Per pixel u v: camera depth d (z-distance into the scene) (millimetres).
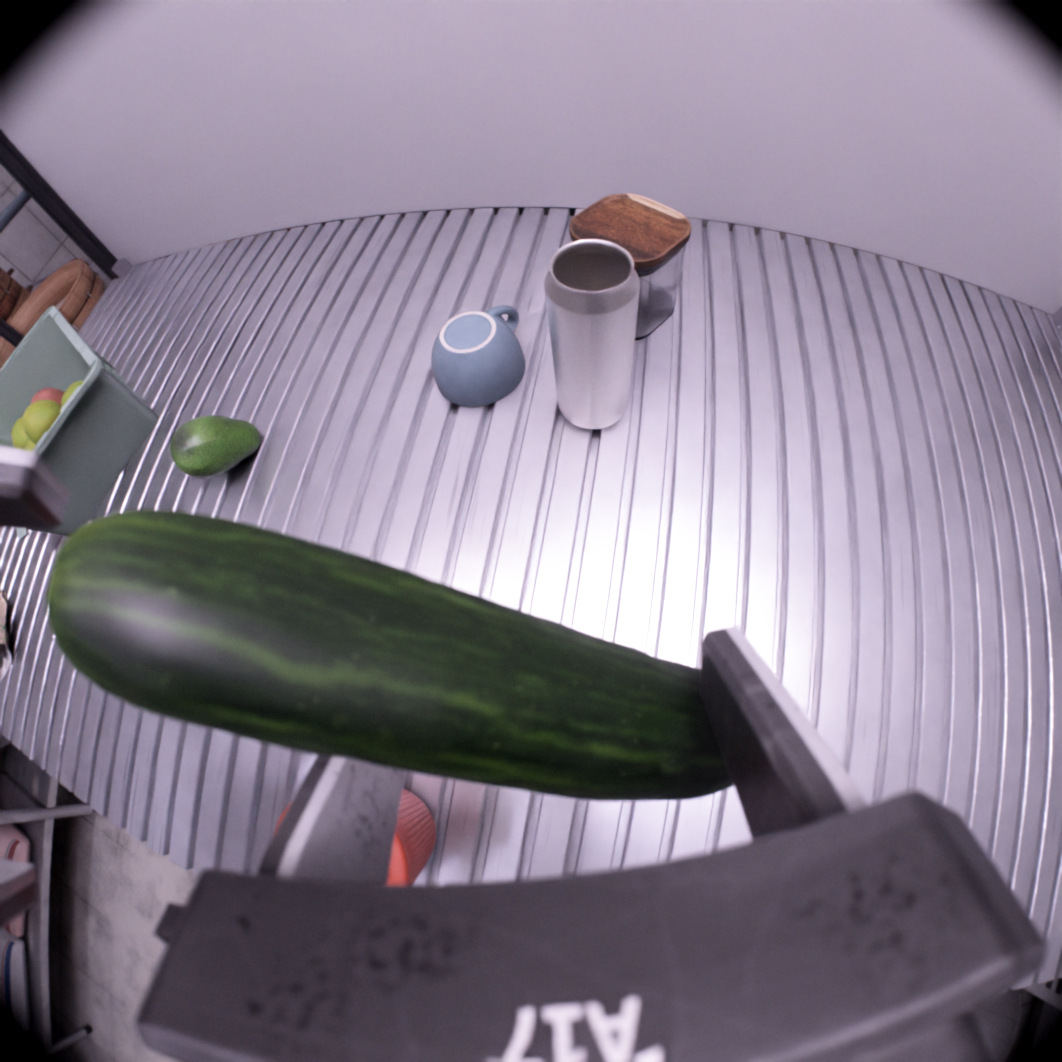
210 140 446
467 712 75
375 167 510
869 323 452
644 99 387
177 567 58
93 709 390
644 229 381
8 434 485
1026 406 401
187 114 400
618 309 288
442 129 453
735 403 430
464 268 525
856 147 367
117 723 386
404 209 579
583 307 286
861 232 469
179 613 55
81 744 378
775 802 65
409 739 70
